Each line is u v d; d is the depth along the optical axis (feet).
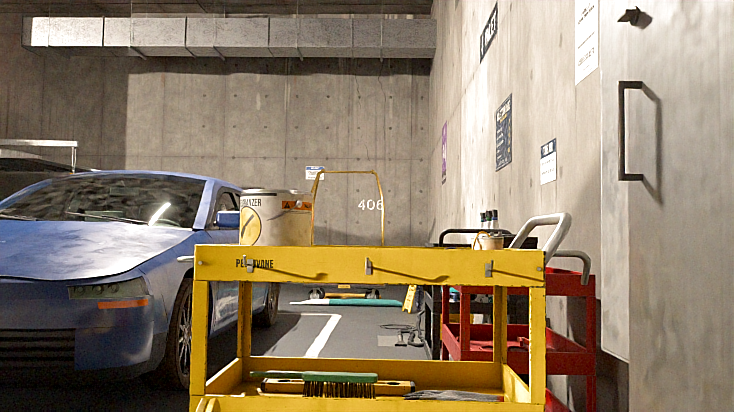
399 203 40.891
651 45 2.857
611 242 3.902
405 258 4.408
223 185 17.308
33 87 42.147
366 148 41.168
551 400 8.950
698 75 2.419
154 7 41.093
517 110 13.117
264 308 20.099
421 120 41.154
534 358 4.339
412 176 40.964
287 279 4.427
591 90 8.356
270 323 20.599
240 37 36.160
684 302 2.505
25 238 11.651
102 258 10.785
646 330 2.865
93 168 41.694
